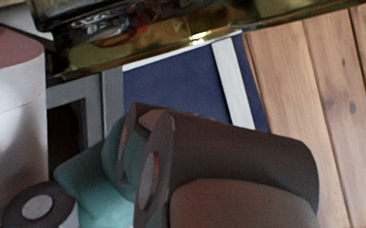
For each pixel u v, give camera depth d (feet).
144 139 0.235
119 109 0.829
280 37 2.517
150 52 0.508
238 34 1.595
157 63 1.371
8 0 1.094
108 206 0.334
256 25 0.416
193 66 1.447
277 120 2.505
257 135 0.187
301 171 0.179
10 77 0.332
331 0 0.344
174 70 1.406
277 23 0.393
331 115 2.762
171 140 0.169
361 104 2.928
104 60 0.515
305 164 0.182
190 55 1.440
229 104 1.523
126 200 0.340
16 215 0.328
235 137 0.180
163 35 0.503
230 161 0.171
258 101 1.651
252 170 0.172
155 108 0.291
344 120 2.830
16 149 0.356
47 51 0.857
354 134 2.887
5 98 0.333
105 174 0.338
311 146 2.660
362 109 2.934
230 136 0.179
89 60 0.523
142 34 0.501
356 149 2.898
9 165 0.354
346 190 2.844
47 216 0.322
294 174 0.177
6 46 0.344
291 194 0.167
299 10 0.361
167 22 0.501
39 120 0.375
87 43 0.517
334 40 2.775
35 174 0.384
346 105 2.841
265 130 1.664
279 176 0.175
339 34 2.802
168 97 1.399
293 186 0.175
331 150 2.763
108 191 0.335
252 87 1.634
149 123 0.240
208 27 0.516
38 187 0.345
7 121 0.341
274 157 0.179
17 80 0.338
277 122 2.505
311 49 2.665
